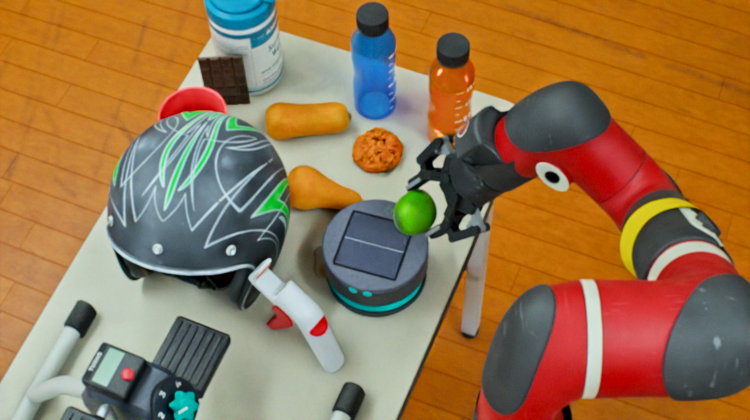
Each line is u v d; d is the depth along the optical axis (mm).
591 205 2688
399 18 2996
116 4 3054
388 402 1657
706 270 1067
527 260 2618
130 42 2984
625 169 1366
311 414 1651
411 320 1723
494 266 2613
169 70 2932
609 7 2997
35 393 1611
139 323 1733
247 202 1573
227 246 1565
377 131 1876
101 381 1397
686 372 991
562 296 1014
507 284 2589
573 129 1342
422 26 2980
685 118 2807
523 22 2977
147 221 1546
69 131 2844
